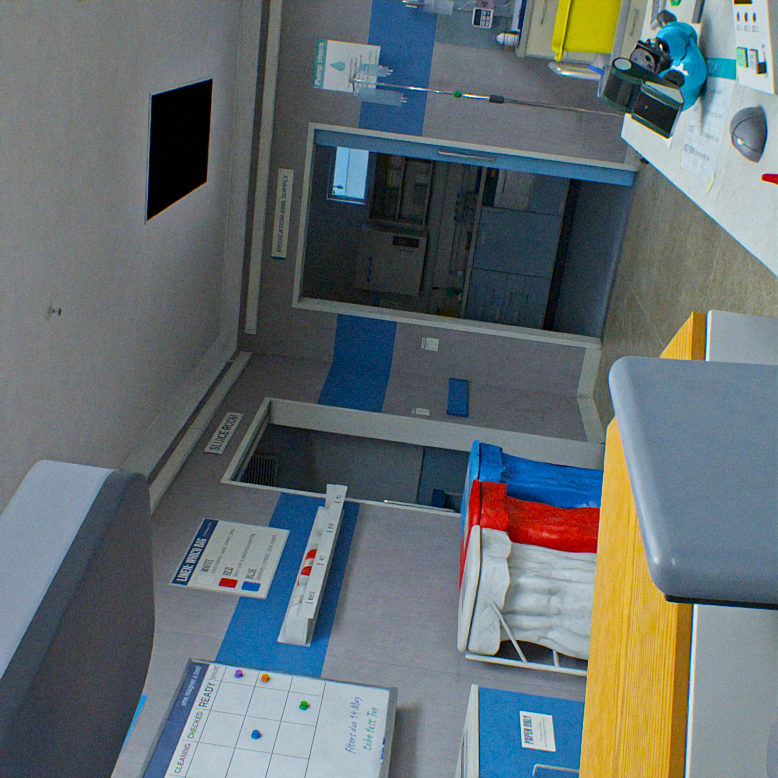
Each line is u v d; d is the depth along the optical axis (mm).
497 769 3014
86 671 65
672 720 1425
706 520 882
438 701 3912
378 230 10056
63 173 3859
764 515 891
